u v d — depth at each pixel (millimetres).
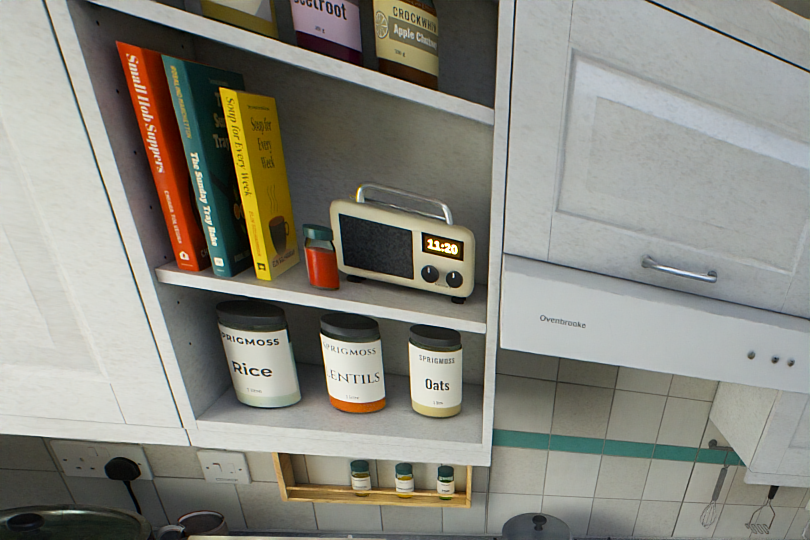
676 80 728
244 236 779
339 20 669
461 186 969
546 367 1236
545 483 1434
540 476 1416
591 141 743
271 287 752
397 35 683
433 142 919
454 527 1437
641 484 1532
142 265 686
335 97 850
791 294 972
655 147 770
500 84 678
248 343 823
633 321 800
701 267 895
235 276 752
